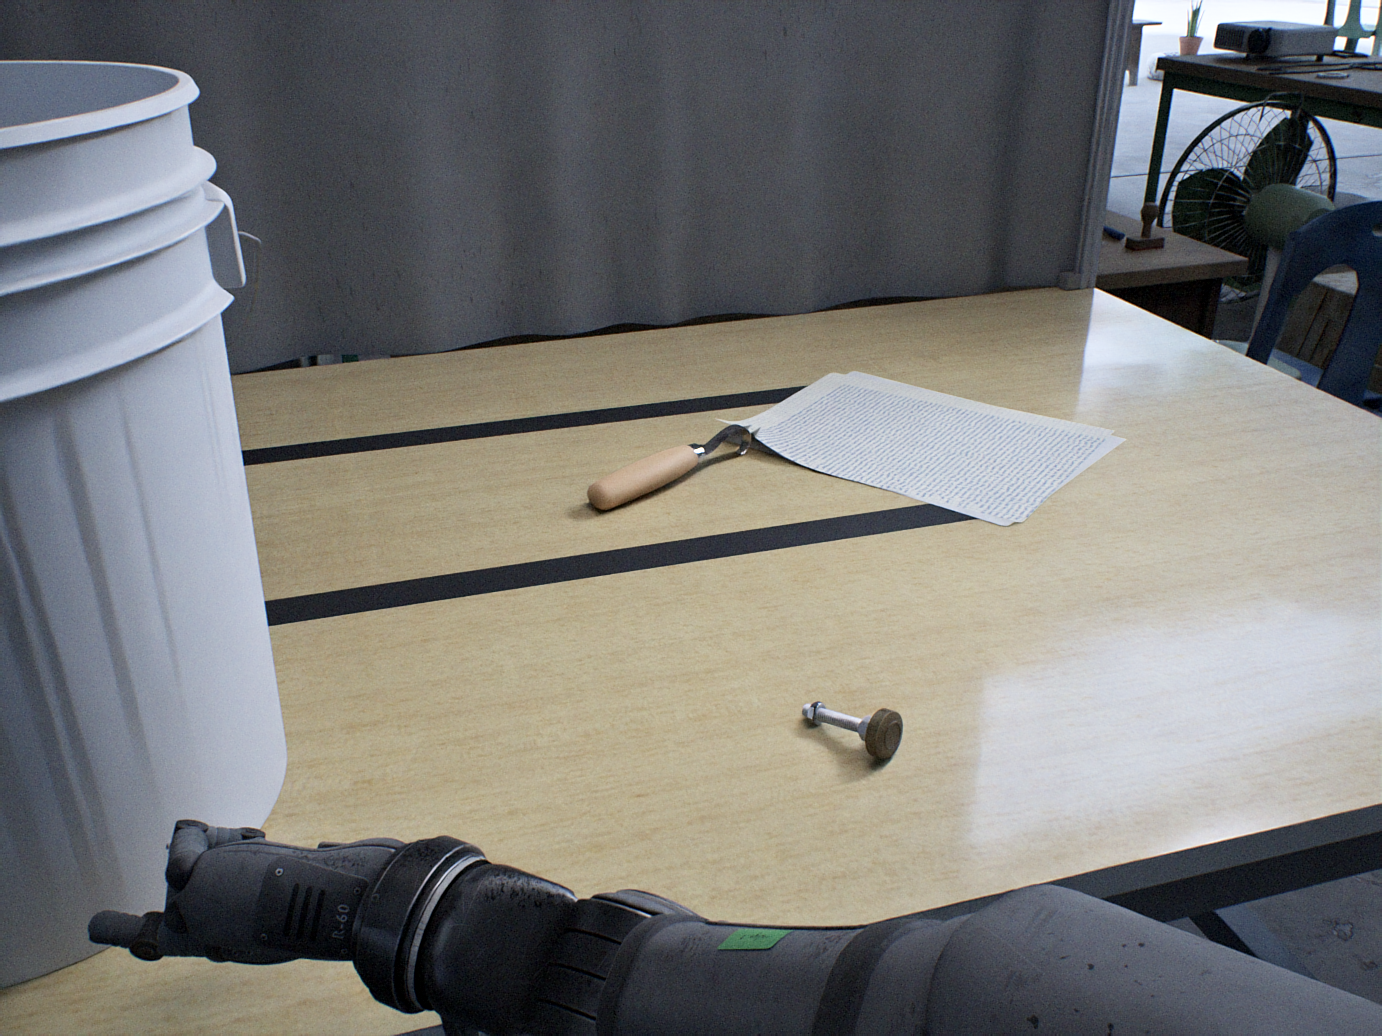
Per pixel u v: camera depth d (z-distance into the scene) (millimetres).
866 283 1426
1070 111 1377
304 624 799
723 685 726
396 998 444
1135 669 732
